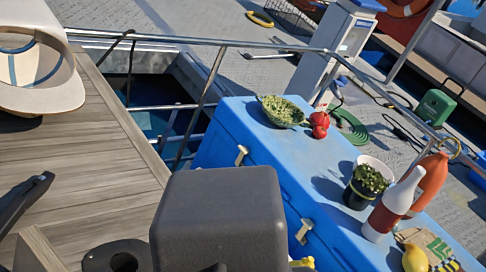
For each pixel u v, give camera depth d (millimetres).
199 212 107
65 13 3105
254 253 103
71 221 727
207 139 1851
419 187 1502
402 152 3460
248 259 103
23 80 948
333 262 1425
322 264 1465
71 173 809
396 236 1483
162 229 102
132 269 713
